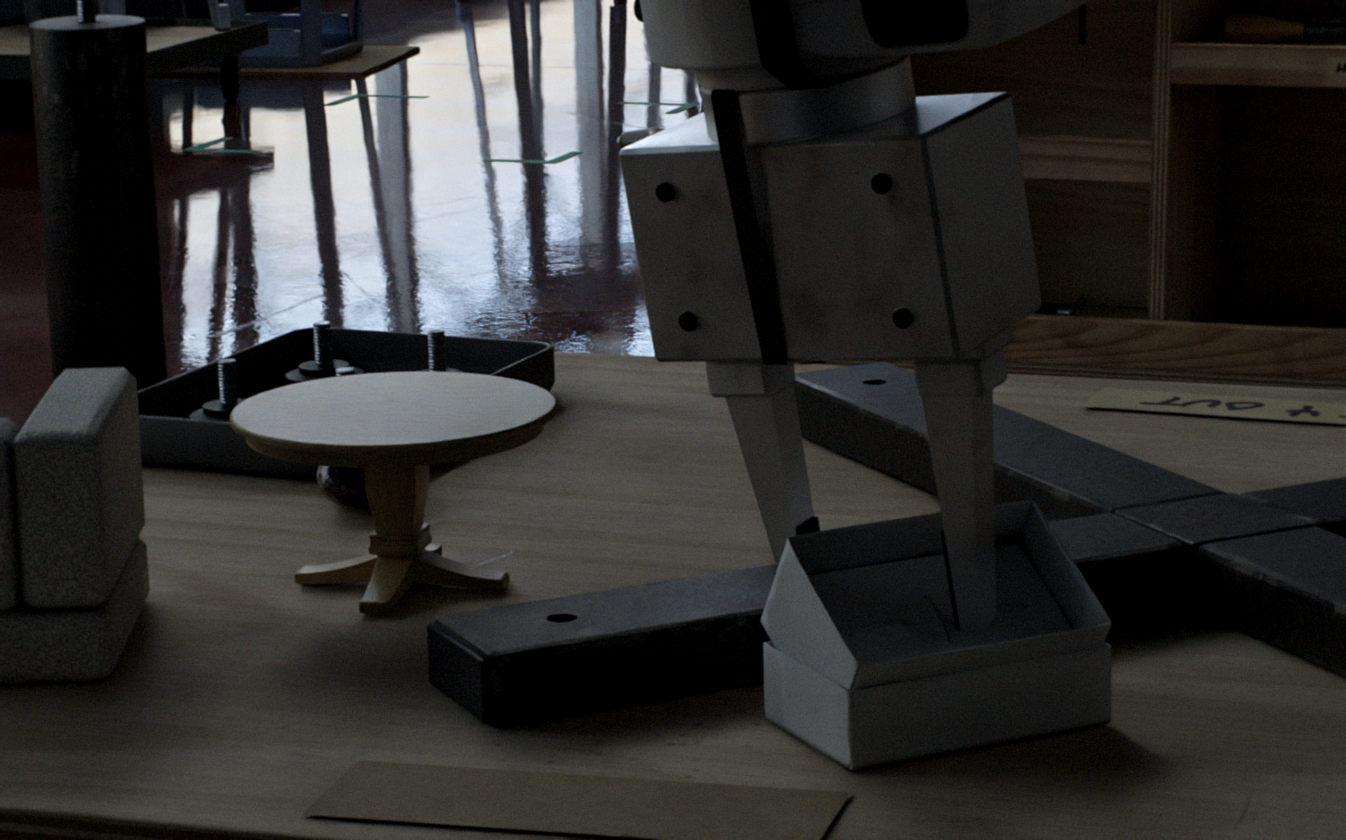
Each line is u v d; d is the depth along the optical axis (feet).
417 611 3.905
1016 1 3.085
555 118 21.080
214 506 4.386
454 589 3.989
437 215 17.830
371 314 15.375
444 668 3.565
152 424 4.566
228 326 15.195
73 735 3.503
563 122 20.909
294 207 18.176
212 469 4.550
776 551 3.499
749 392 3.444
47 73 7.324
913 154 3.182
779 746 3.415
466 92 22.302
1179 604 3.811
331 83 22.885
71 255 7.402
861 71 3.237
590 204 18.040
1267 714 3.475
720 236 3.328
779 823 3.189
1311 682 3.572
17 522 3.631
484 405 3.949
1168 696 3.539
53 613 3.654
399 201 18.278
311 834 3.203
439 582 3.975
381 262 16.589
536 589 3.980
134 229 7.416
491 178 18.936
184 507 4.385
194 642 3.809
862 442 4.492
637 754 3.402
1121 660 3.662
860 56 3.154
